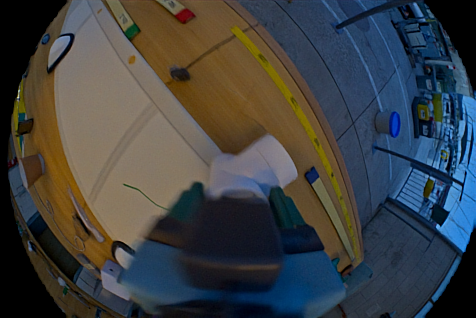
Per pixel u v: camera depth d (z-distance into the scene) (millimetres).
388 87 1215
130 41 162
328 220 380
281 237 70
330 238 417
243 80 234
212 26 191
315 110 274
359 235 482
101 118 193
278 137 275
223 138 257
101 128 199
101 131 200
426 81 1048
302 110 268
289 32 883
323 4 795
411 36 695
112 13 113
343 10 824
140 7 135
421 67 1319
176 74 176
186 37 190
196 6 168
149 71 194
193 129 242
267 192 174
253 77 235
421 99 1534
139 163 237
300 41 920
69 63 114
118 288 228
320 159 308
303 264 51
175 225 71
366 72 1099
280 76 242
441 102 853
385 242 1405
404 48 1078
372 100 1210
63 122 157
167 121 229
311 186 325
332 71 1041
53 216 189
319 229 383
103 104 187
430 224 846
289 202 123
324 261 51
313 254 56
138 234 279
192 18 177
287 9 802
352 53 1011
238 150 268
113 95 188
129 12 131
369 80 1133
